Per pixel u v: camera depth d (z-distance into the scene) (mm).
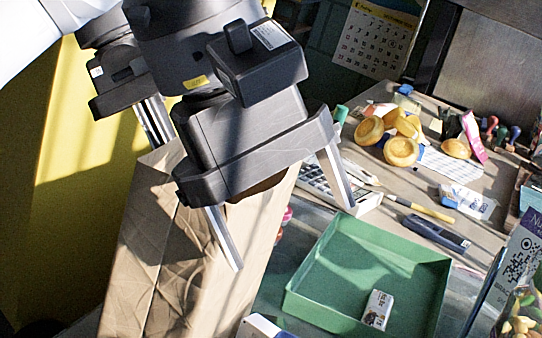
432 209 1447
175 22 474
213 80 487
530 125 2239
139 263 625
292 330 1240
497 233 1436
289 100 526
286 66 416
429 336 857
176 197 597
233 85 414
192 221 597
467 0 2224
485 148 1972
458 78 2289
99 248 1937
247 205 608
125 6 490
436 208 1458
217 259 599
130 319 643
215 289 627
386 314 872
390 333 865
